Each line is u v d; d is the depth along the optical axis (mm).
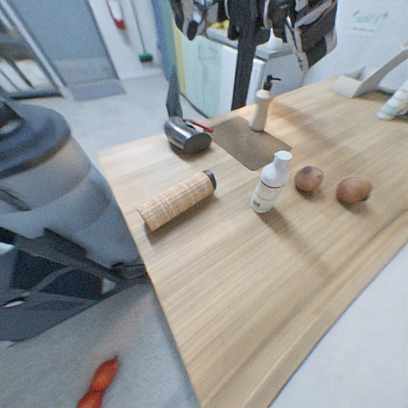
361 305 244
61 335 988
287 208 464
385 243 329
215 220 435
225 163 571
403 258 285
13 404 857
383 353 159
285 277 356
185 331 298
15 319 700
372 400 134
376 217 454
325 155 609
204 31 706
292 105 839
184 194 400
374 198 493
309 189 469
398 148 637
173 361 927
